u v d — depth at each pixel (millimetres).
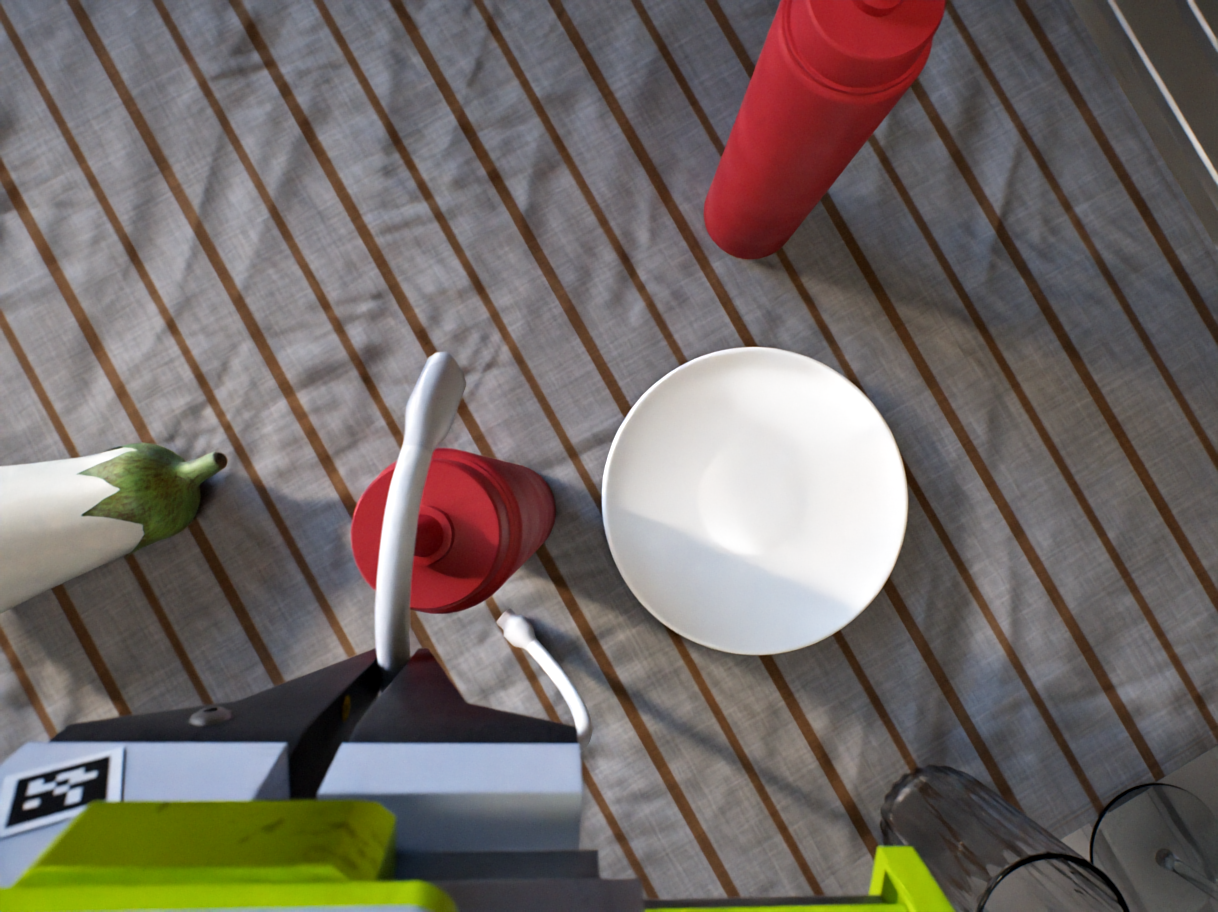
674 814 362
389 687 133
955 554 371
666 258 374
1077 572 372
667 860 360
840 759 365
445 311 370
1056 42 384
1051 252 379
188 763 97
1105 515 374
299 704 121
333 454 365
